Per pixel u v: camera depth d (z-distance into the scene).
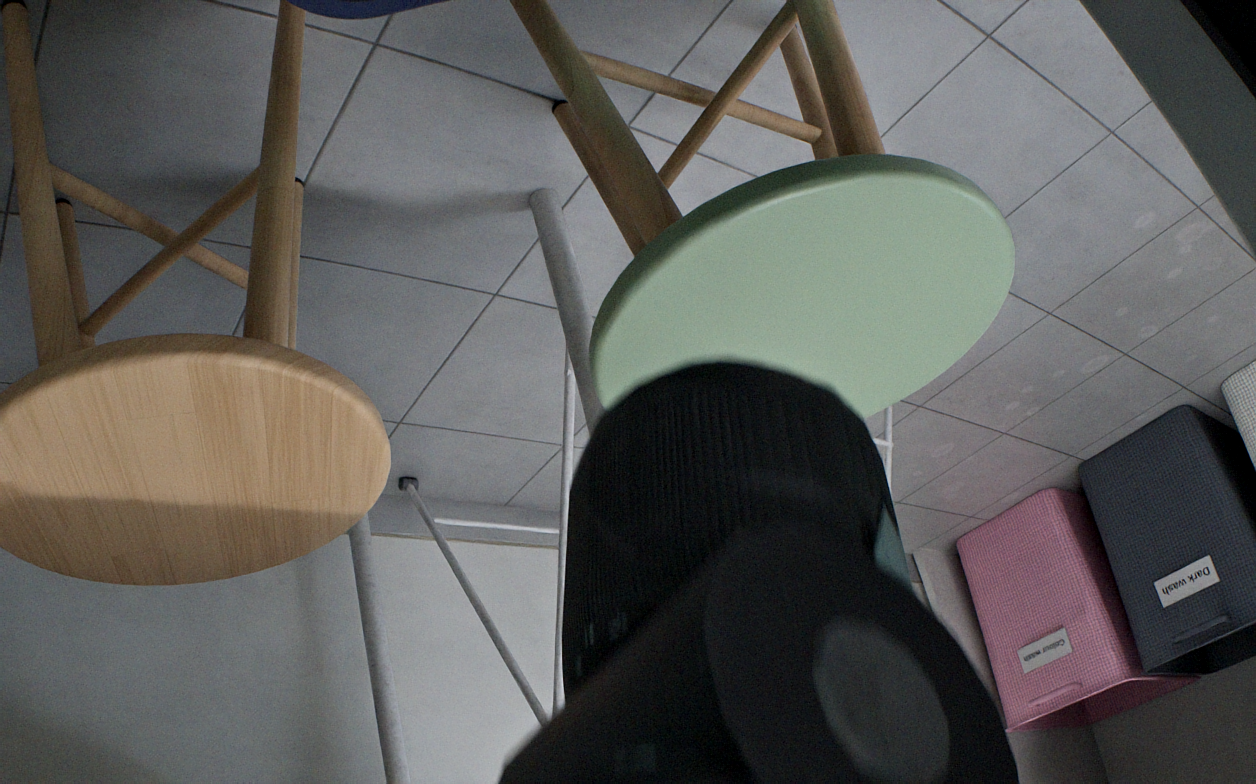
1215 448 1.843
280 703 1.446
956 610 2.391
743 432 0.063
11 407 0.573
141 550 0.778
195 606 1.433
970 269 0.624
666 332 0.645
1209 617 1.813
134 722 1.325
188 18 0.769
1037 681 2.185
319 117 0.914
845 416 0.069
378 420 0.689
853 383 0.747
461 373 1.390
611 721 0.054
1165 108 0.333
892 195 0.543
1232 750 2.218
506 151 1.008
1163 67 0.324
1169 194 1.207
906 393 0.775
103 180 0.921
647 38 0.889
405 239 1.111
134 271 1.056
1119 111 1.044
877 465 0.071
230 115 0.885
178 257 0.780
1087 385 1.731
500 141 0.993
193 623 1.422
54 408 0.583
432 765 1.536
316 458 0.709
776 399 0.065
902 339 0.697
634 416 0.068
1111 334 1.563
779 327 0.660
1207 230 1.296
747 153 1.066
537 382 1.448
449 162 1.009
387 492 1.668
